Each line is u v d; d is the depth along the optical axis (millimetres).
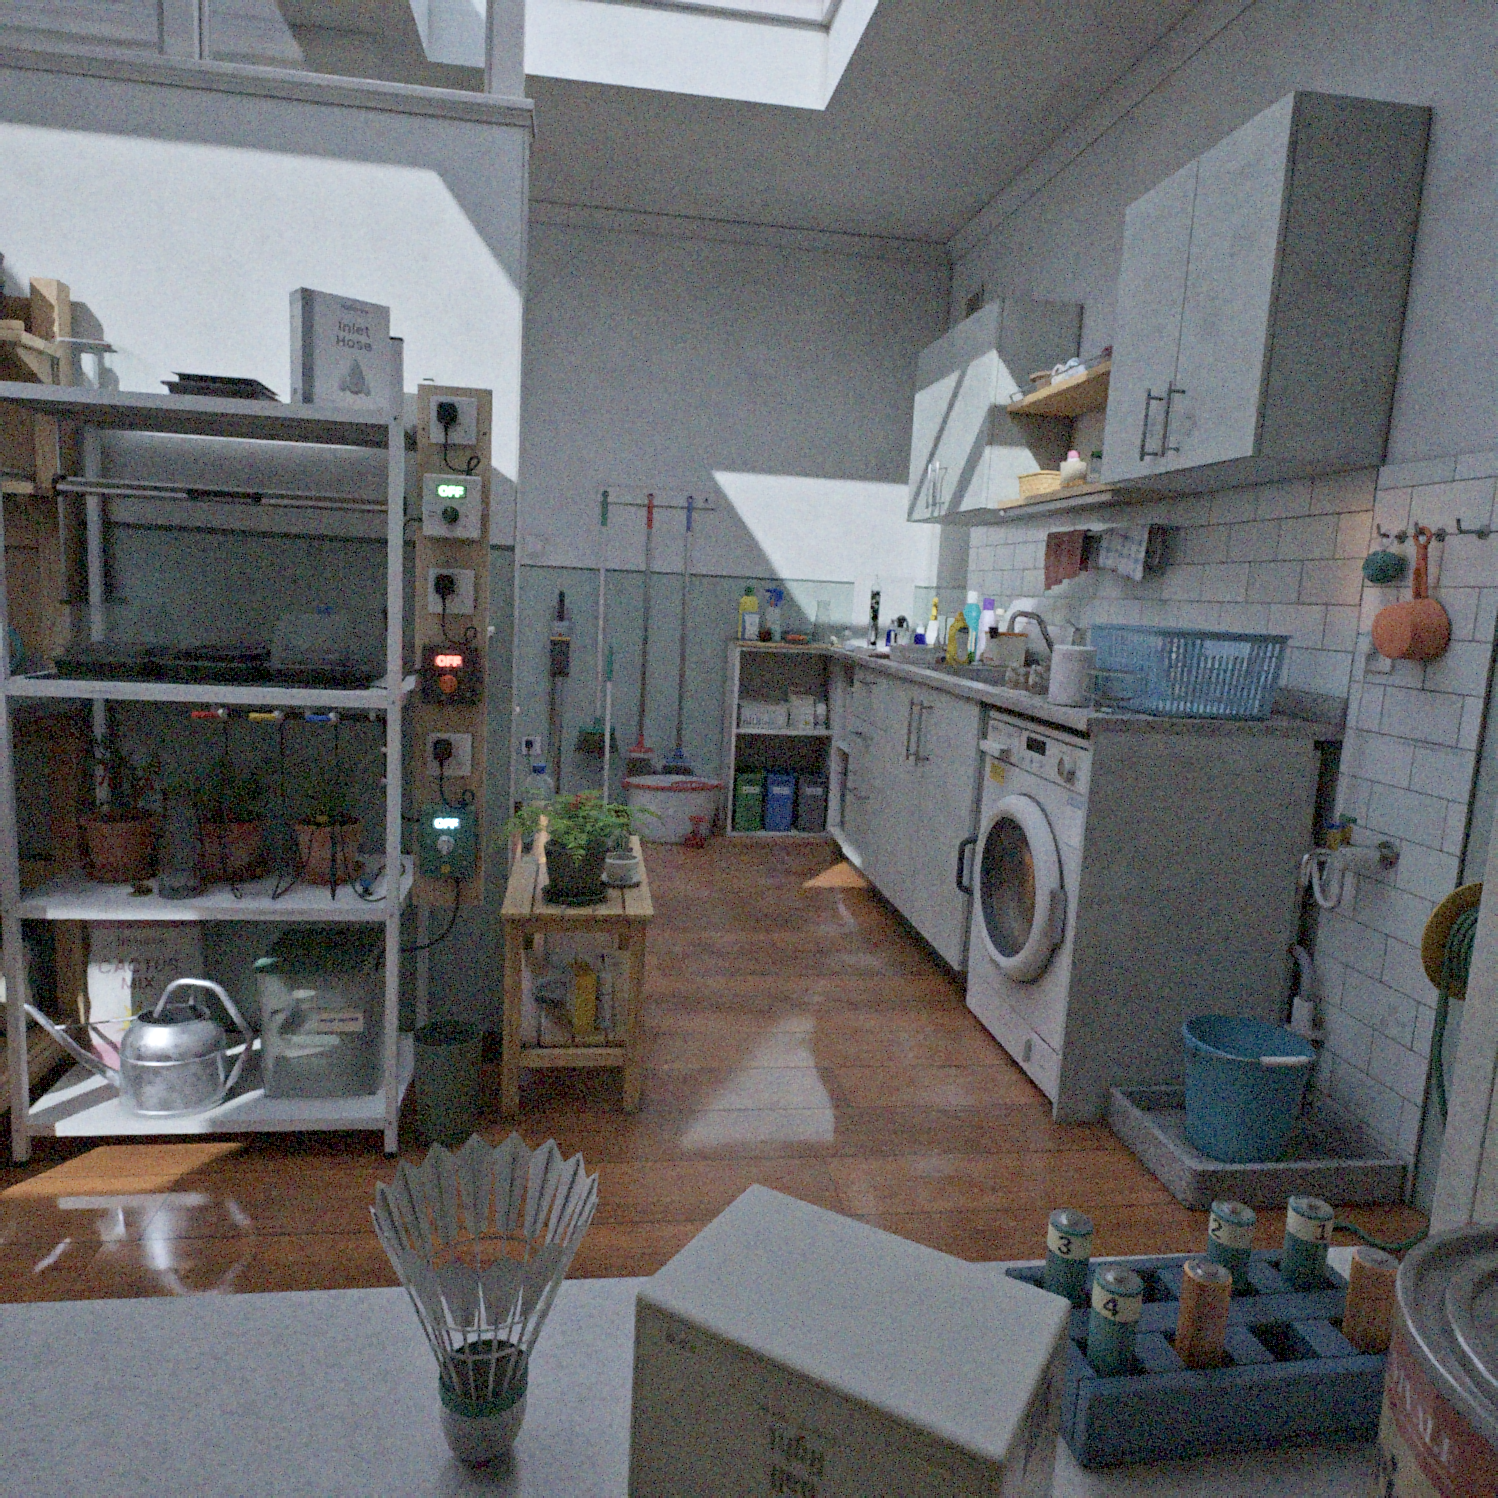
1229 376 2248
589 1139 2153
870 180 4168
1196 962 2318
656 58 3485
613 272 4732
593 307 4742
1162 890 2280
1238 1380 328
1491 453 1934
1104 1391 320
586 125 3806
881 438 5010
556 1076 2420
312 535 2255
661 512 4916
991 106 3495
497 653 2346
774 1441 261
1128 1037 2321
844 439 4986
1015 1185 2067
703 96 3534
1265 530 2574
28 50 2038
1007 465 3643
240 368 2188
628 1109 2267
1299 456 2179
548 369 4753
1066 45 3092
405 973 2422
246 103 2118
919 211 4471
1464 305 2020
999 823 2655
